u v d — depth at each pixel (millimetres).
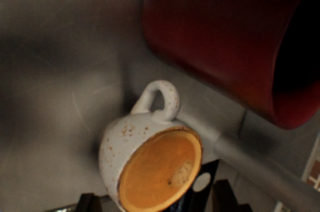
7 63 161
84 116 205
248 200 345
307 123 255
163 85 188
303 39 195
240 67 144
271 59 129
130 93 219
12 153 184
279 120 165
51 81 182
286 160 276
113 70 204
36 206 211
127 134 189
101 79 201
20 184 196
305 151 259
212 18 152
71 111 198
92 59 192
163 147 193
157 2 183
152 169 196
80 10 174
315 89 185
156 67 223
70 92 192
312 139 252
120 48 200
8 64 161
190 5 163
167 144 194
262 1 134
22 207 204
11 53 160
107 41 193
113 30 192
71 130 204
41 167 201
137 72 215
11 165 187
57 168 209
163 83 189
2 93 166
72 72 187
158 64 223
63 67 183
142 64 215
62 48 177
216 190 133
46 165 203
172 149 199
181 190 223
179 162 208
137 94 223
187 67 184
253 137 304
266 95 138
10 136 179
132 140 184
